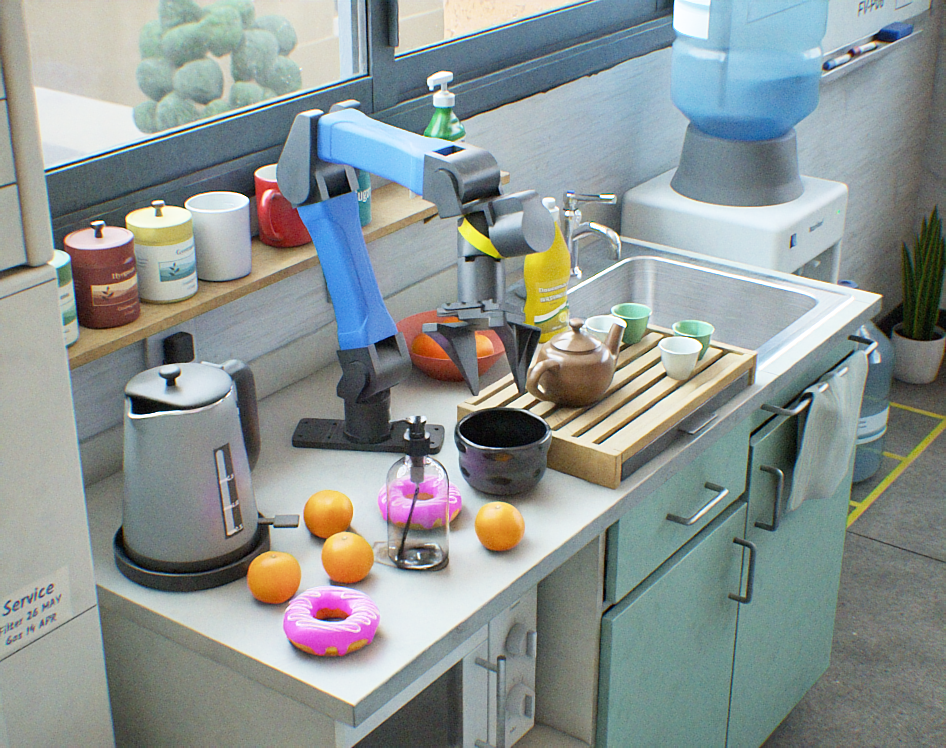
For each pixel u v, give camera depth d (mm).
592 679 2036
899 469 3752
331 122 1844
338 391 1981
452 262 2483
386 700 1556
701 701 2334
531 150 2595
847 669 2991
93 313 1761
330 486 1918
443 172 1730
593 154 2771
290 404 2136
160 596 1686
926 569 3329
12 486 1396
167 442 1643
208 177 1977
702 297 2647
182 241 1821
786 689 2664
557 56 2595
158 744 1757
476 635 1893
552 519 1843
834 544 2681
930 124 4247
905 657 3028
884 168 4056
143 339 1945
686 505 2100
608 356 2009
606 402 2040
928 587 3263
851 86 3717
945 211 4309
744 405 2147
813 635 2714
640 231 2812
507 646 1962
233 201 1934
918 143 4231
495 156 2509
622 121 2828
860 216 3998
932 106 4226
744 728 2532
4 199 1312
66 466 1445
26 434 1394
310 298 2206
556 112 2630
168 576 1685
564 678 2067
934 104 4221
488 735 1991
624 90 2805
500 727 1919
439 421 2088
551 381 1998
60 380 1412
